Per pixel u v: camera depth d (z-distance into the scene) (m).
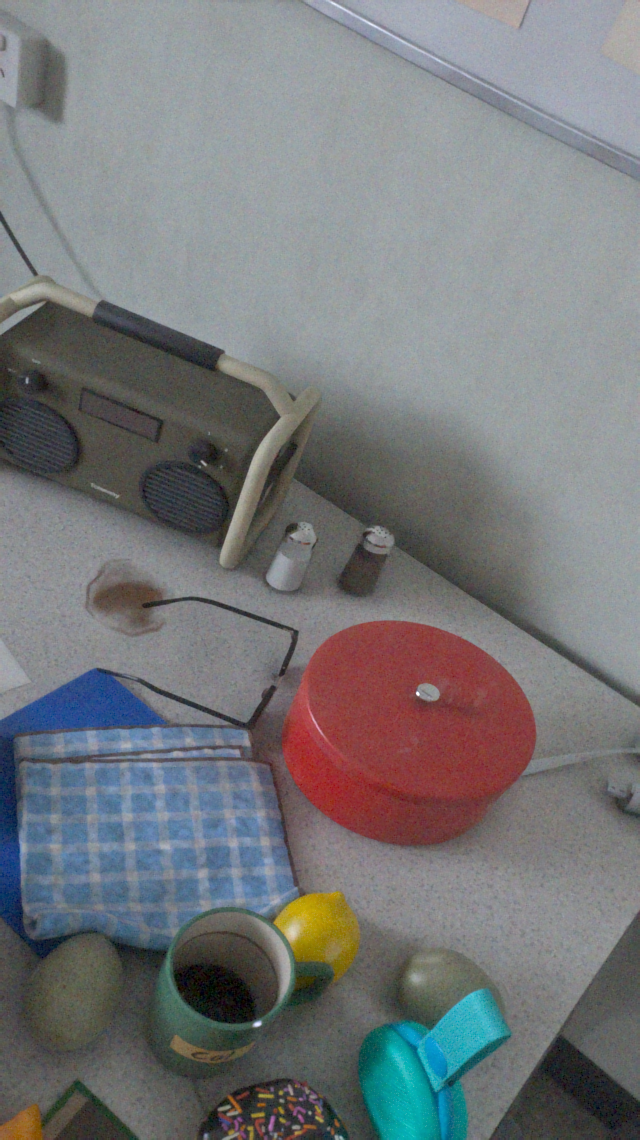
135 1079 0.746
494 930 0.889
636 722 1.097
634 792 0.993
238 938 0.766
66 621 1.010
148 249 1.255
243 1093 0.724
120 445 1.052
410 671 0.950
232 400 1.039
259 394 1.058
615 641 1.131
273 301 1.181
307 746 0.907
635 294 0.941
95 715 0.937
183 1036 0.711
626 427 1.005
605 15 0.846
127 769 0.894
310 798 0.927
